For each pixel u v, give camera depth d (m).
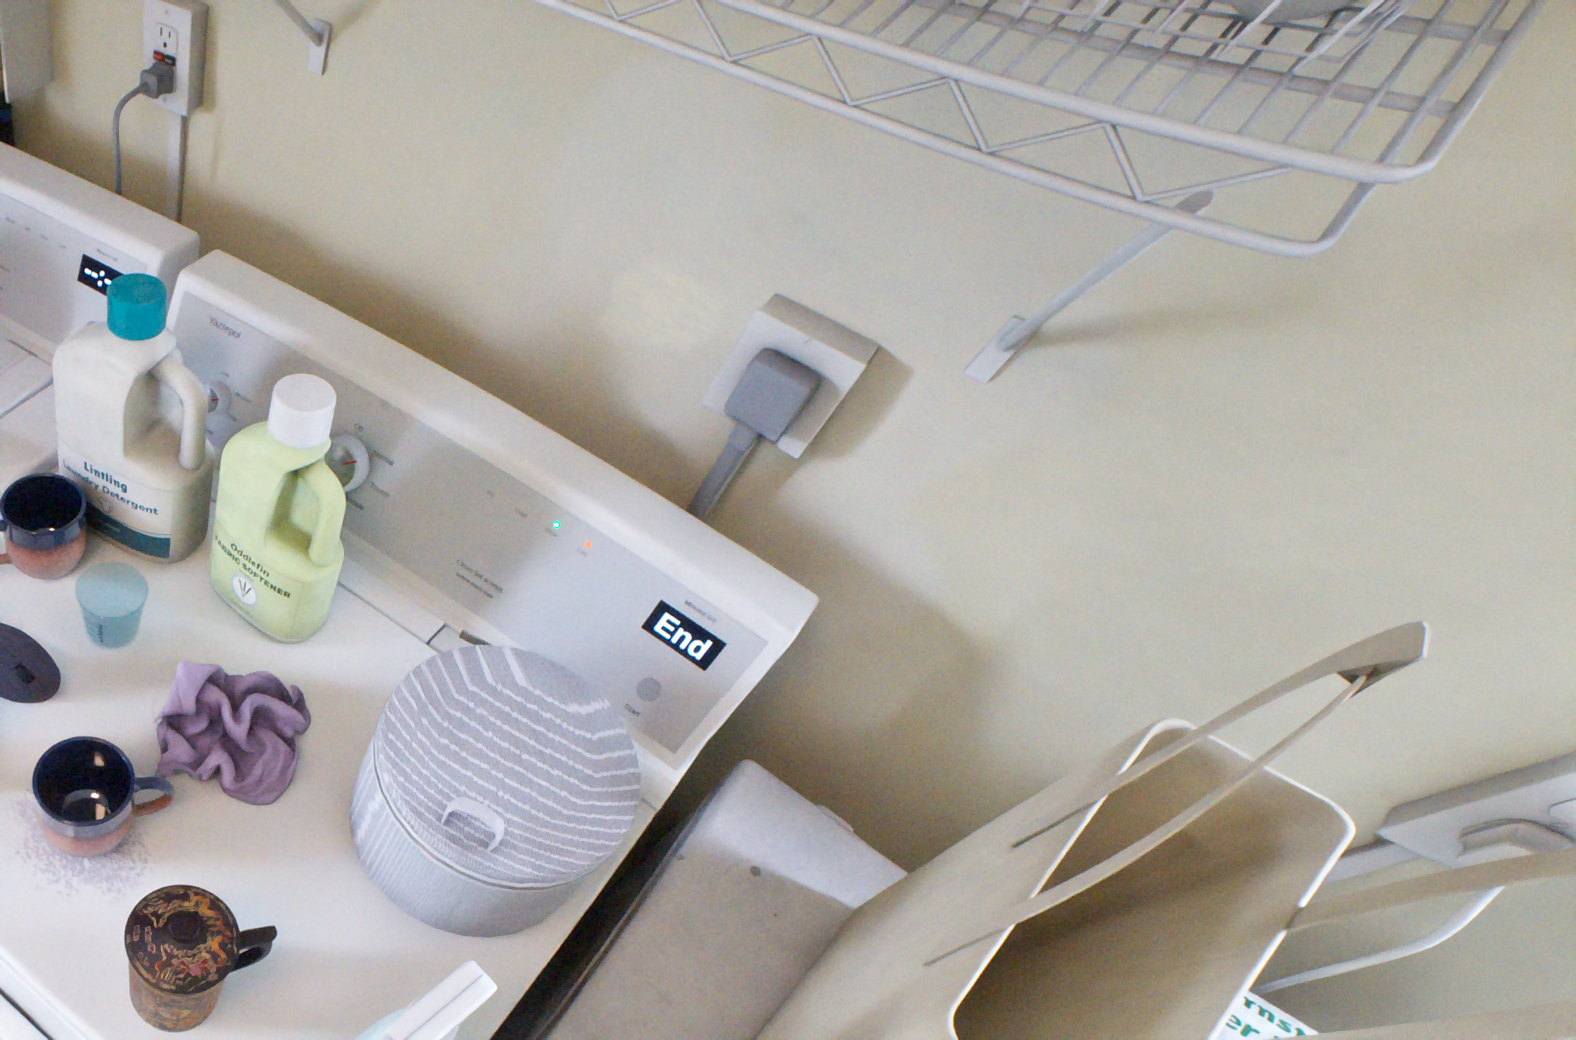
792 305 0.774
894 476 0.811
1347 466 0.615
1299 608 0.673
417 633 1.003
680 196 0.787
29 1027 0.977
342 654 0.993
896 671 0.928
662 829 1.342
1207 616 0.711
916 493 0.806
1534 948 0.718
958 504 0.786
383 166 0.970
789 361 0.769
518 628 0.969
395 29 0.858
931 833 1.014
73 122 1.222
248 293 1.006
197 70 1.025
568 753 0.767
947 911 0.666
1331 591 0.657
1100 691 0.797
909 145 0.656
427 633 1.003
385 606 1.019
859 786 1.049
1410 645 0.407
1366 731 0.694
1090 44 0.441
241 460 0.859
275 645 1.000
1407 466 0.600
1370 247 0.556
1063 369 0.677
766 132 0.711
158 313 0.828
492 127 0.861
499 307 0.993
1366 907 0.515
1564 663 0.615
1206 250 0.594
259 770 0.913
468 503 0.942
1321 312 0.582
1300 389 0.606
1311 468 0.625
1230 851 0.629
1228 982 0.539
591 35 0.749
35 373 1.193
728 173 0.748
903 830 1.039
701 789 1.238
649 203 0.809
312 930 0.866
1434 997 0.778
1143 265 0.616
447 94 0.868
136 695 0.978
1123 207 0.420
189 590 1.035
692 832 0.971
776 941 0.906
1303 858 0.580
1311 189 0.556
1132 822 0.669
